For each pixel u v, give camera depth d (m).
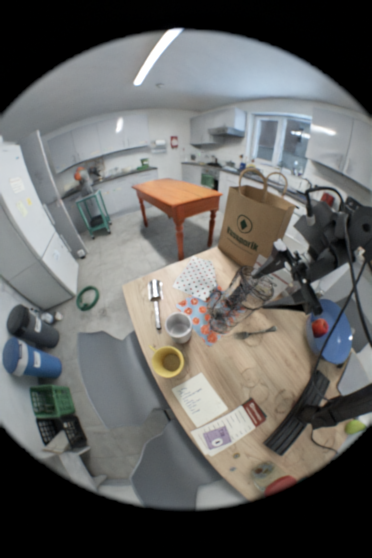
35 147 0.494
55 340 0.896
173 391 0.293
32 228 0.709
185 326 0.424
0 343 0.333
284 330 0.391
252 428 0.187
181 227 1.278
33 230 0.724
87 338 0.375
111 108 1.110
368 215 0.062
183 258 1.632
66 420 0.357
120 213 2.611
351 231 0.094
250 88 0.621
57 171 1.400
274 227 0.372
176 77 0.563
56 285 1.064
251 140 1.622
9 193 0.365
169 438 0.295
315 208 0.151
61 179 1.712
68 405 0.495
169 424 0.348
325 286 0.758
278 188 1.247
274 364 0.319
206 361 0.353
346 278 0.491
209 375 0.324
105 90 0.536
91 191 1.638
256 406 0.236
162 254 1.769
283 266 0.238
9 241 0.509
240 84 0.587
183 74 0.504
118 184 2.115
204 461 0.206
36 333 0.679
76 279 1.438
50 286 1.021
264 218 0.373
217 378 0.316
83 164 1.791
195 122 1.949
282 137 1.157
